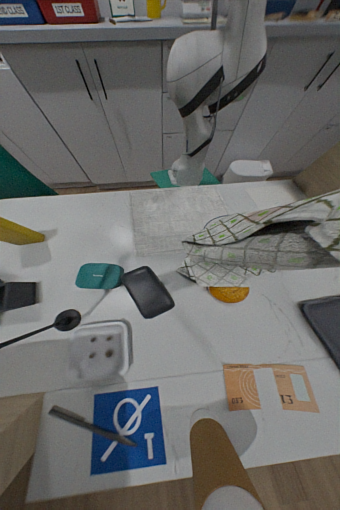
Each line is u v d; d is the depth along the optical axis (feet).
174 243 0.873
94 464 0.478
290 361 0.607
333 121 3.003
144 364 0.602
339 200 0.245
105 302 0.718
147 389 0.564
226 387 0.559
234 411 0.536
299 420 0.524
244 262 0.509
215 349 0.625
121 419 0.526
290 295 0.731
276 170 4.283
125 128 2.754
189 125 1.254
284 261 0.407
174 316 0.687
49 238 0.897
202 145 1.412
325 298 0.692
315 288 0.747
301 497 1.811
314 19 1.772
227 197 1.060
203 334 0.652
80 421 0.516
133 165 3.614
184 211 0.991
